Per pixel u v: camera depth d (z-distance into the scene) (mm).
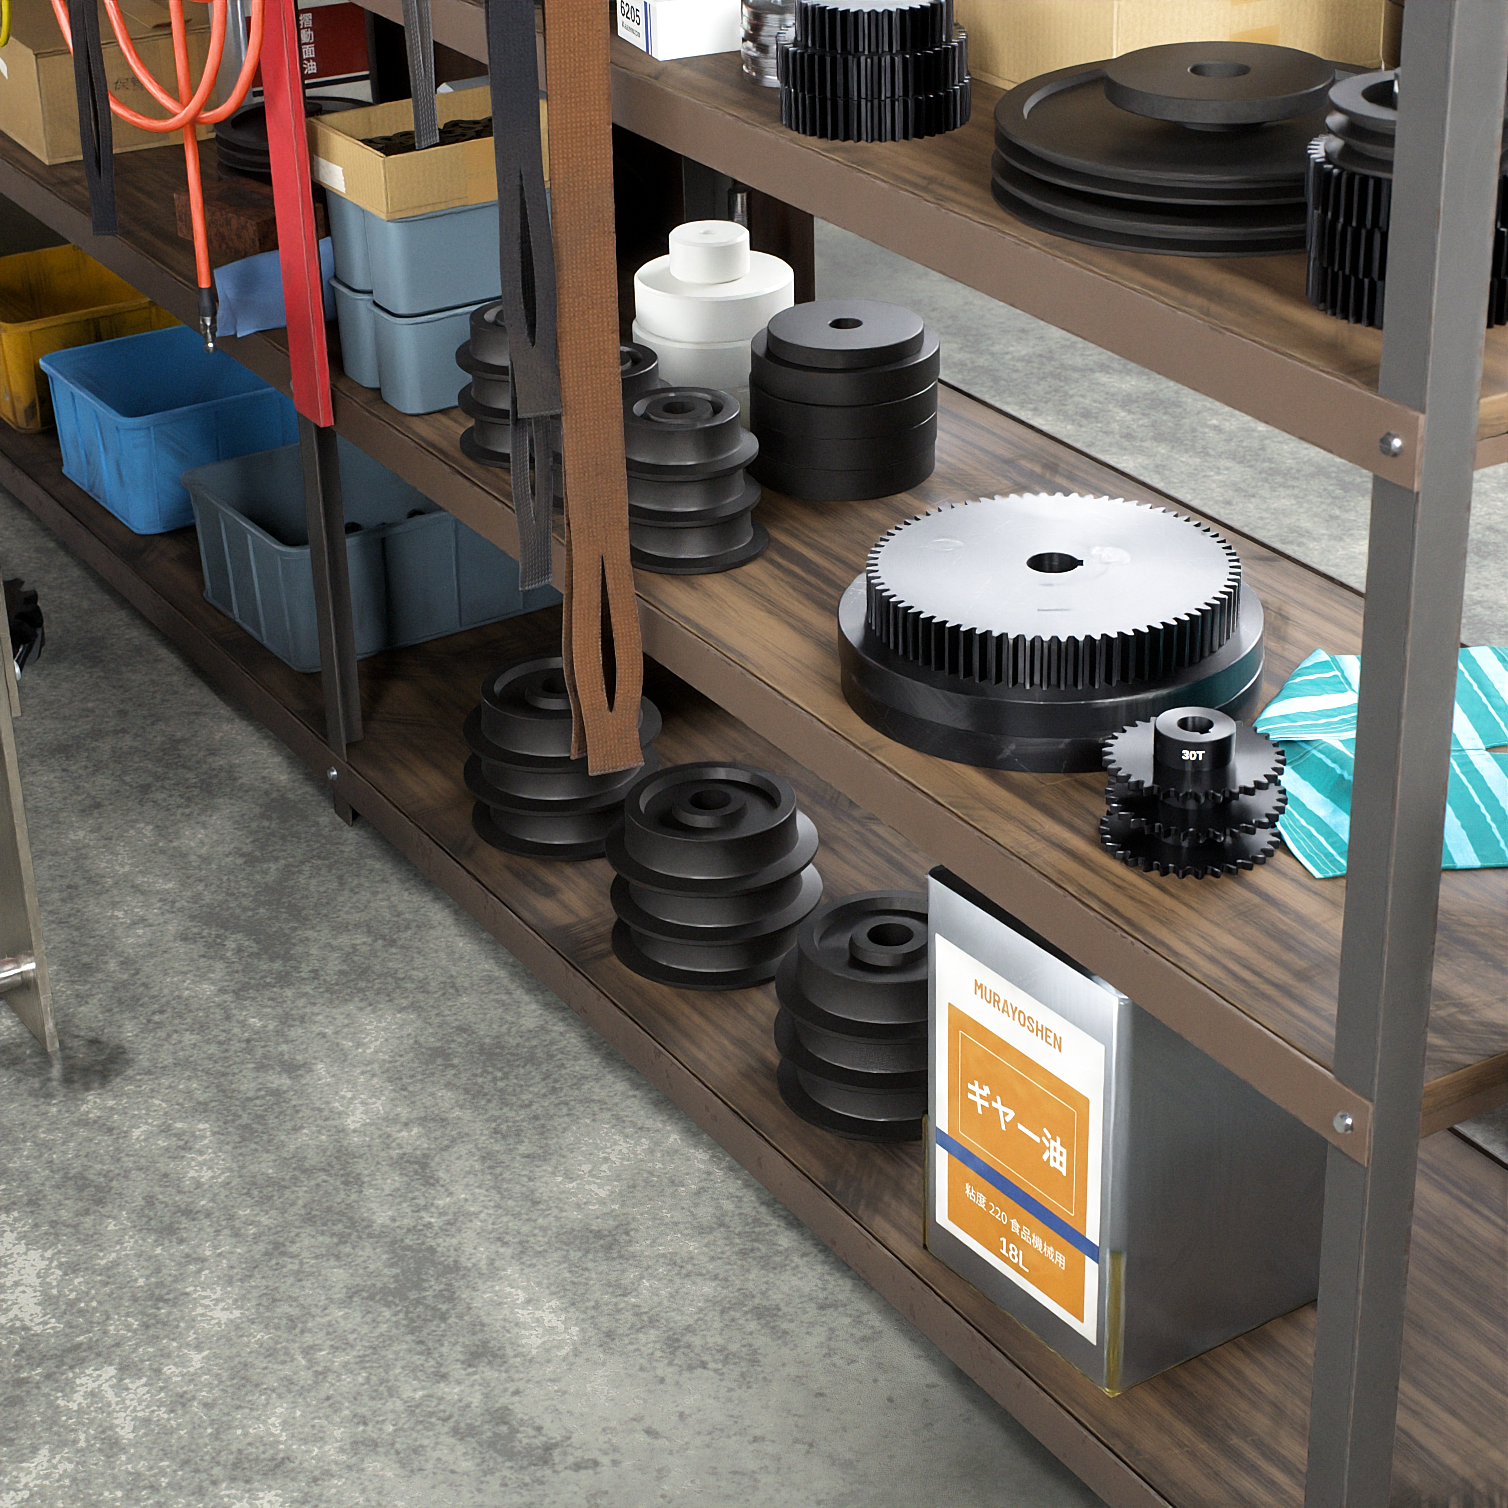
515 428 2618
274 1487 2561
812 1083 2872
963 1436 2595
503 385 3035
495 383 3038
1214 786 2283
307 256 3175
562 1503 2534
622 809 3329
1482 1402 2486
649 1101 3050
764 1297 2769
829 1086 2851
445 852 3330
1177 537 2601
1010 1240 2562
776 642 2687
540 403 2572
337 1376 2686
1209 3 2378
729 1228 2861
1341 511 4295
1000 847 2354
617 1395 2654
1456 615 1904
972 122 2392
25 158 4047
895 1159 2805
